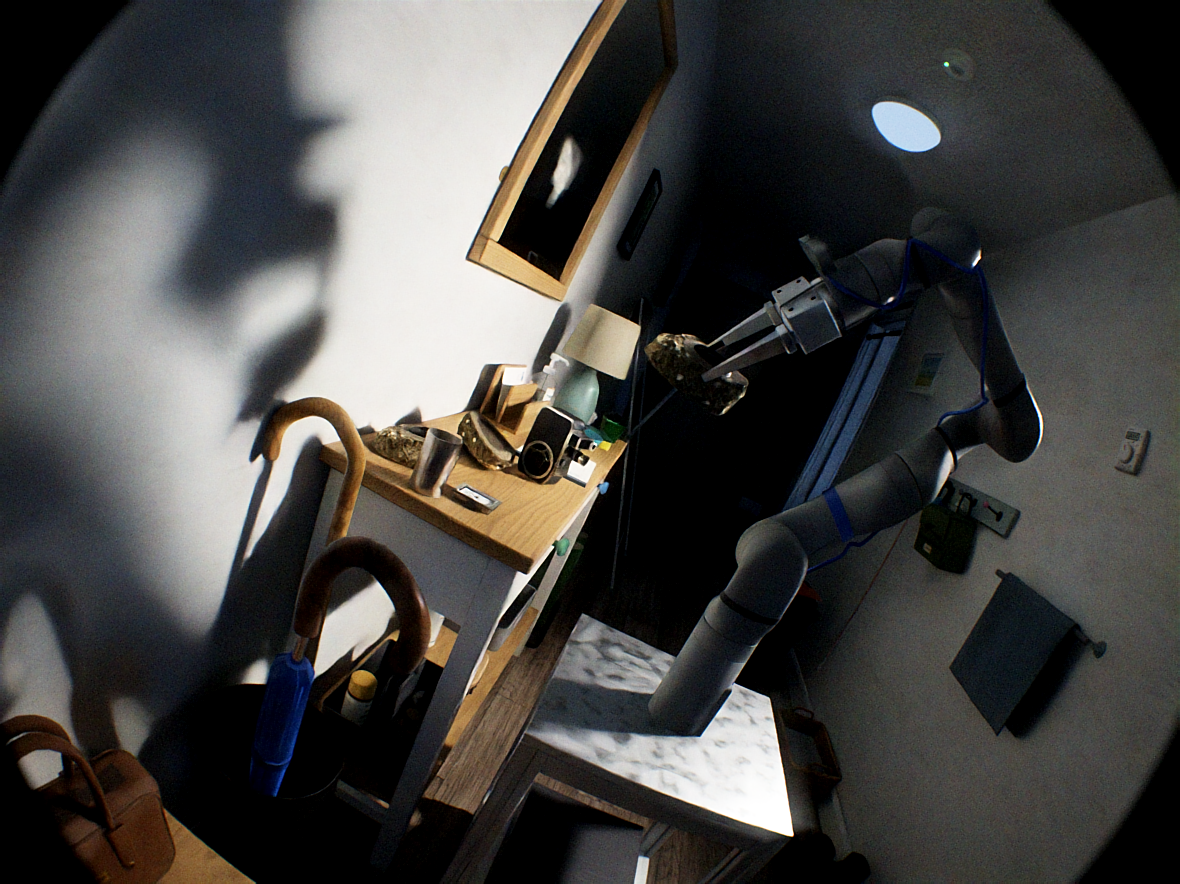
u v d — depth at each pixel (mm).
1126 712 656
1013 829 787
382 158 551
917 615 1738
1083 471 1127
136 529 425
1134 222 1037
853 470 3079
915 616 1748
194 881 348
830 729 1908
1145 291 971
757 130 2352
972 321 586
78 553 350
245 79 316
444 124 622
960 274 542
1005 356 600
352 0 357
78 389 305
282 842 545
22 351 237
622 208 1726
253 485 609
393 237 662
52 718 330
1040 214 1536
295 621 432
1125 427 985
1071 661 905
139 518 426
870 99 1582
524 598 1801
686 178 2638
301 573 822
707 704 772
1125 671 714
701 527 4631
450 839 1051
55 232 226
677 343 662
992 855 794
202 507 524
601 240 1681
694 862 1240
